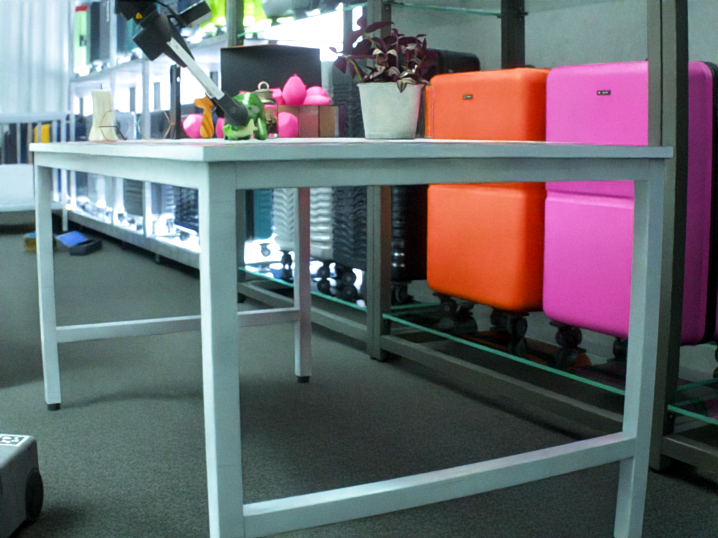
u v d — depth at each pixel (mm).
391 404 2555
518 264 2562
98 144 1658
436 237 2890
